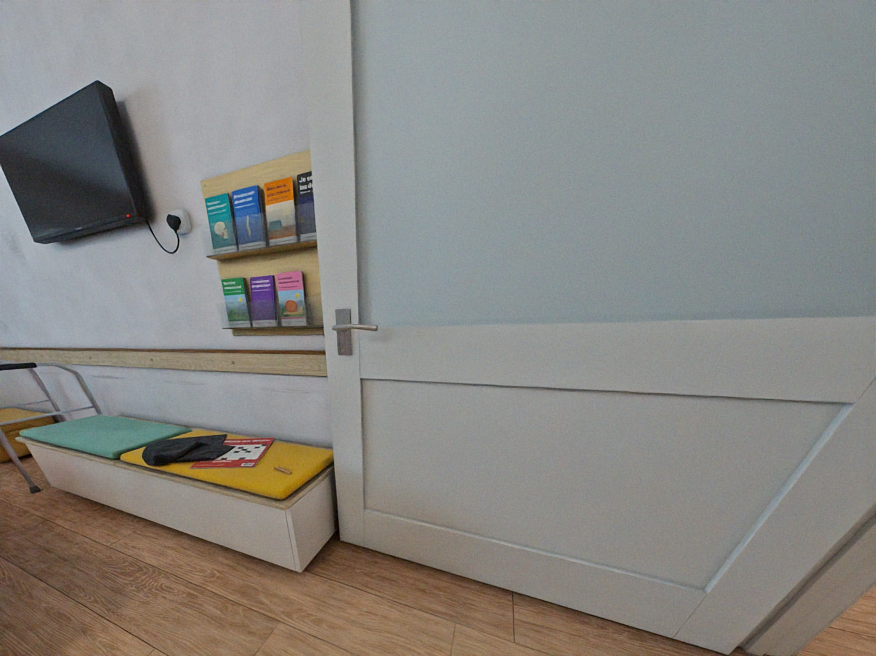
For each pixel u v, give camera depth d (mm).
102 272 1342
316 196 681
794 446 544
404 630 822
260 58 777
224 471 958
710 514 642
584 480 718
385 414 865
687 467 623
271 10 727
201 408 1476
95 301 1445
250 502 914
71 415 2055
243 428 1418
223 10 764
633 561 752
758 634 730
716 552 668
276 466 988
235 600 922
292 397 1219
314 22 555
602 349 587
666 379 567
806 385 497
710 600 704
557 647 772
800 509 567
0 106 1170
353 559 1082
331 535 1144
